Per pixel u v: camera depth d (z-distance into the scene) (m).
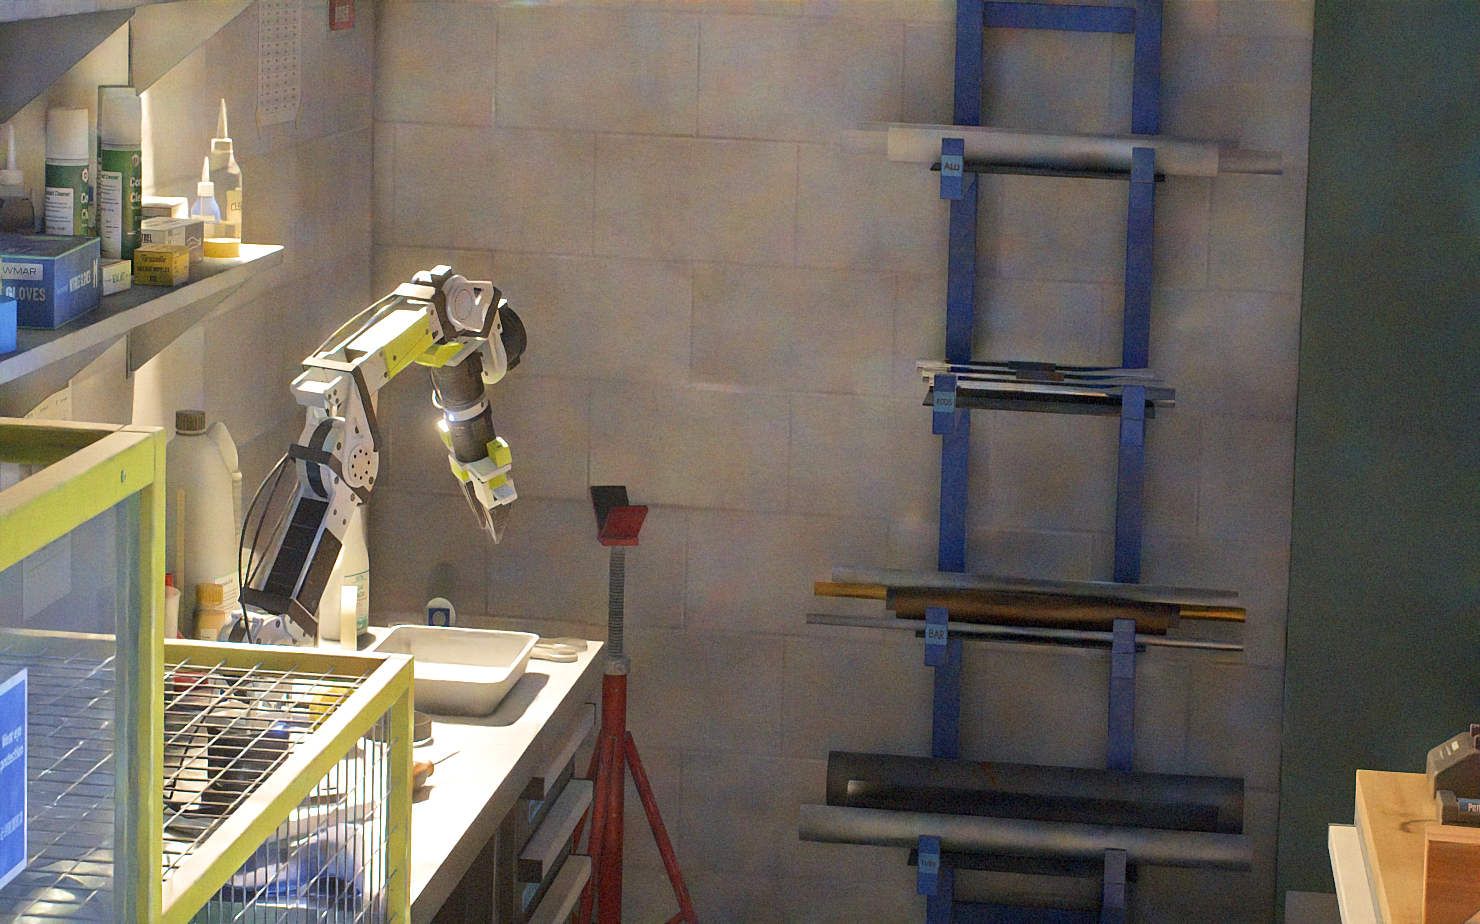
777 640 6.803
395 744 3.733
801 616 6.792
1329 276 6.512
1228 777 6.731
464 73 6.751
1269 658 6.696
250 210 5.867
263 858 4.018
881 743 6.802
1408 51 6.451
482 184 6.771
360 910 3.872
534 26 6.725
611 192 6.743
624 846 6.883
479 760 4.540
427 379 6.826
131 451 2.436
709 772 6.847
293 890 3.921
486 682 4.743
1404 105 6.462
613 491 6.586
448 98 6.760
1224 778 6.599
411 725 3.742
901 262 6.694
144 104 5.222
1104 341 6.666
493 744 4.625
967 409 6.638
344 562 5.184
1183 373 6.655
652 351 6.768
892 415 6.728
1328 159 6.489
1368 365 6.522
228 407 5.775
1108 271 6.650
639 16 6.700
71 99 4.867
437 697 4.764
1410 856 4.089
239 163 5.783
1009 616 6.354
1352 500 6.553
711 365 6.758
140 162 4.736
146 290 4.631
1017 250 6.666
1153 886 6.771
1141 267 6.571
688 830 6.865
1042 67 6.622
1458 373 6.505
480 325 4.433
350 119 6.576
